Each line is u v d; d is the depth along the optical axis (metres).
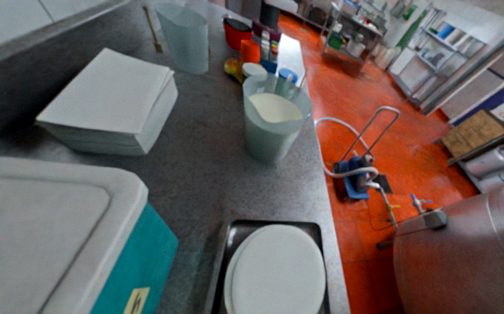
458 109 4.632
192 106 0.430
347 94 3.118
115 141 0.277
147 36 0.508
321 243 0.338
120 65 0.333
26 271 0.086
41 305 0.082
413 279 0.969
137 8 0.453
